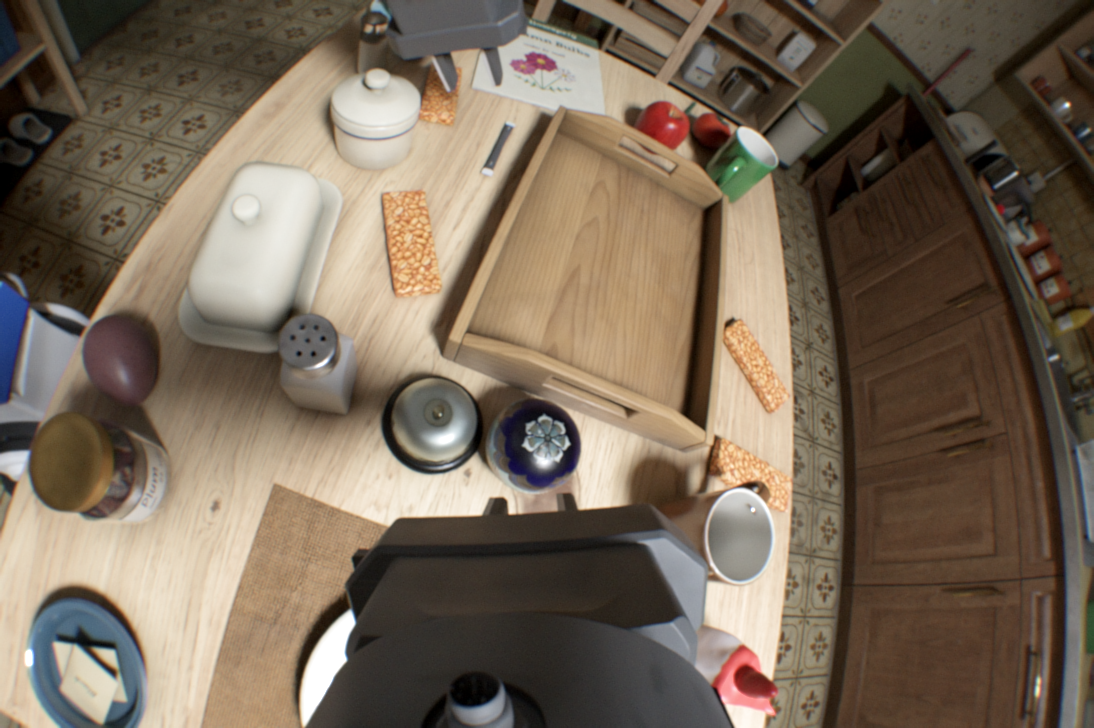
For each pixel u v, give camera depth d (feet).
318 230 1.190
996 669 2.233
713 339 1.449
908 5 4.466
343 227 1.249
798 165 7.912
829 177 7.070
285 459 0.982
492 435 1.052
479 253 1.391
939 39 4.690
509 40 0.984
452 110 1.520
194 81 3.737
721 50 6.466
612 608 0.301
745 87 6.318
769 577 1.366
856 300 5.615
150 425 0.864
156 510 0.784
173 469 0.858
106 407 0.822
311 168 1.275
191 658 0.720
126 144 3.199
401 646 0.197
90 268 2.756
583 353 1.365
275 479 0.956
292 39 4.461
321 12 4.823
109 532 0.734
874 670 3.409
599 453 1.300
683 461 1.397
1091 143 3.071
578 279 1.458
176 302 0.983
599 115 1.594
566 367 1.125
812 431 5.212
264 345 1.008
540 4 2.965
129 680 0.618
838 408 5.594
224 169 1.157
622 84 2.095
